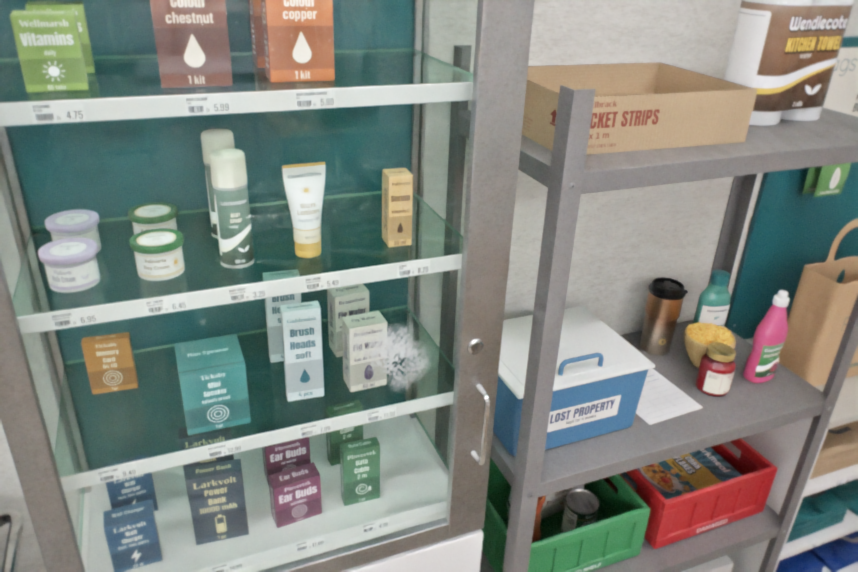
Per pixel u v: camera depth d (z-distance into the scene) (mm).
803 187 1766
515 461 1319
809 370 1719
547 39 1327
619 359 1359
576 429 1355
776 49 1224
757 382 1580
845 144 1192
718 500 1629
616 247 1629
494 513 1504
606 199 1554
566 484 1299
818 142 1198
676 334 1767
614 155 1081
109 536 1105
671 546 1630
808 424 1689
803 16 1208
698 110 1117
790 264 1880
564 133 966
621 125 1077
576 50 1362
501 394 1319
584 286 1644
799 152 1153
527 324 1469
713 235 1738
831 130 1280
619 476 1621
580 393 1308
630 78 1345
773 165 1143
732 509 1680
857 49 1629
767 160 1133
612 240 1615
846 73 1649
